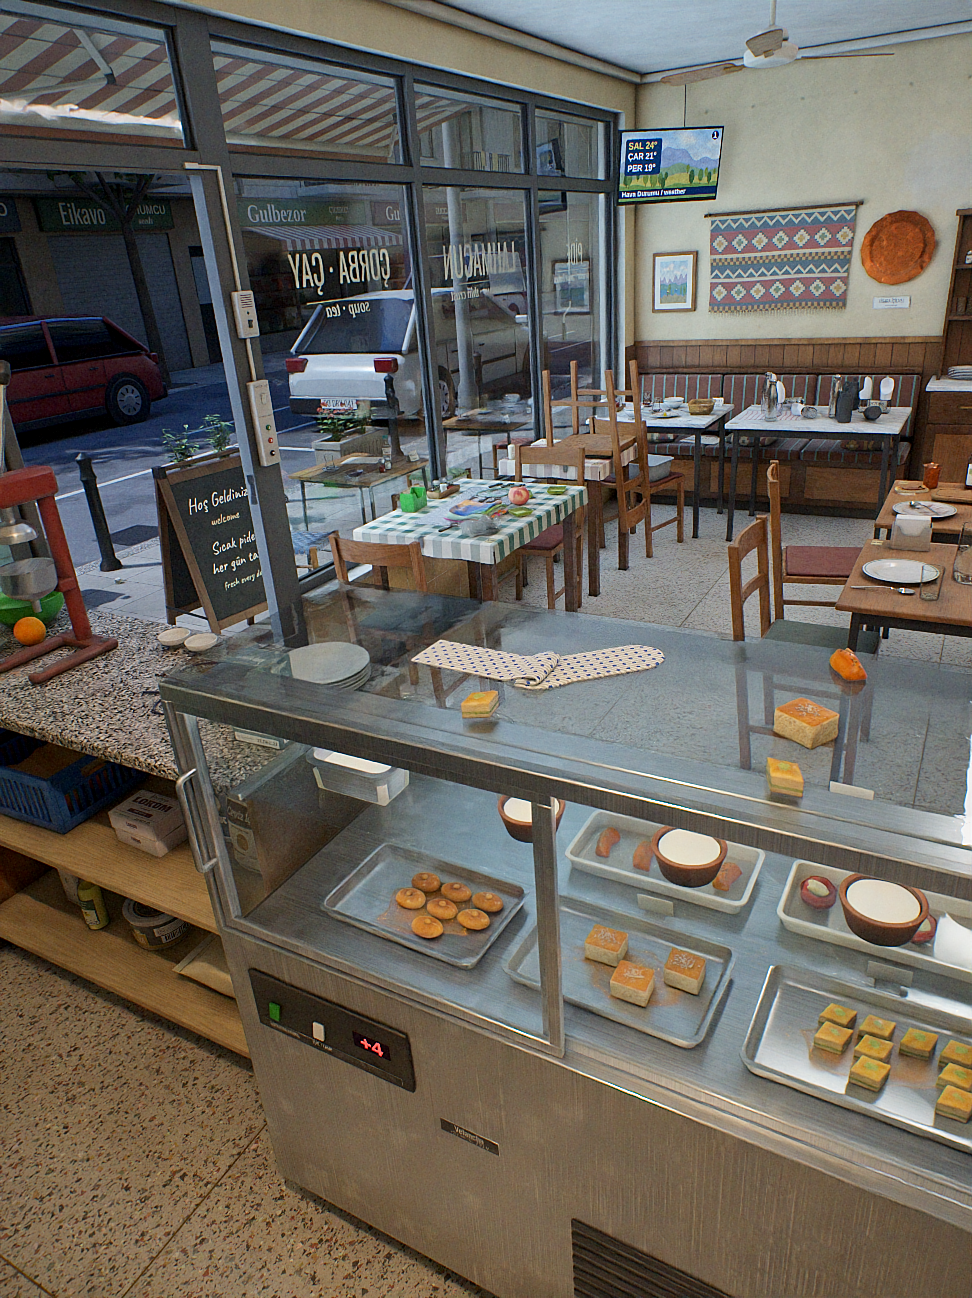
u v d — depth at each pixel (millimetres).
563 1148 1322
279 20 3127
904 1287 1093
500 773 1081
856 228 5638
